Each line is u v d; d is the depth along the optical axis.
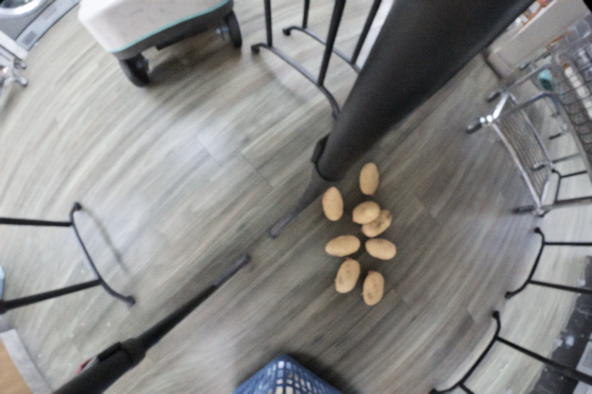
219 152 0.584
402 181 0.607
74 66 0.593
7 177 0.510
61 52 0.600
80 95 0.579
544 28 0.328
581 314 0.510
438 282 0.581
